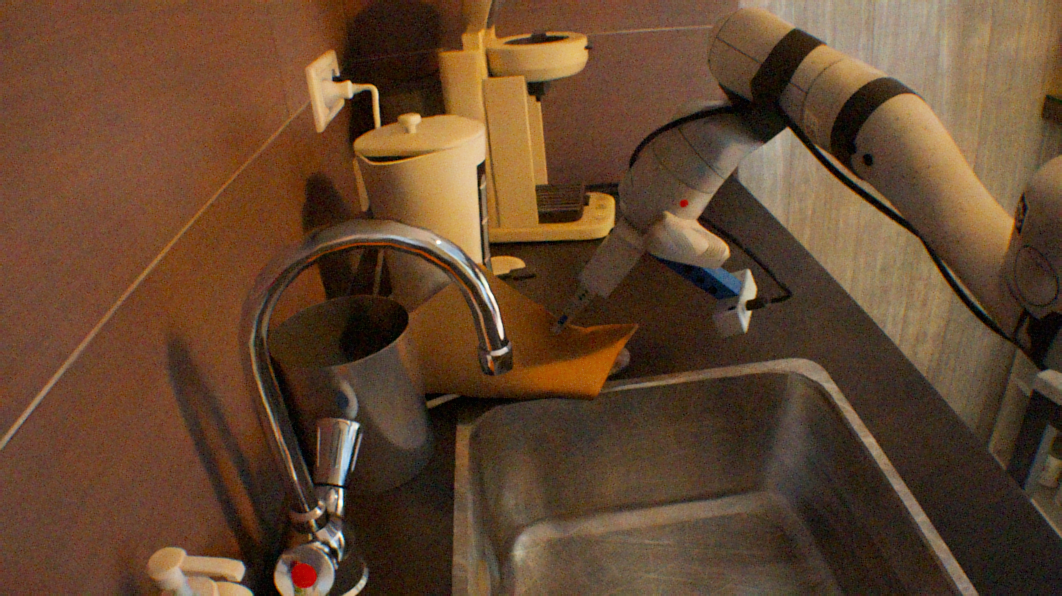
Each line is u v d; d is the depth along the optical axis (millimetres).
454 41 1102
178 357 442
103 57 370
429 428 639
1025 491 620
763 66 500
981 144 1234
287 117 739
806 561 692
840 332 761
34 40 304
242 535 502
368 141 750
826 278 873
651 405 722
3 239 277
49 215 314
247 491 526
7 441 268
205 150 516
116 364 365
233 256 557
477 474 660
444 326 739
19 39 292
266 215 648
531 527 770
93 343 344
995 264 370
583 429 730
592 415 723
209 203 521
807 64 478
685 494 778
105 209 368
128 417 370
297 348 632
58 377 312
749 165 1232
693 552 728
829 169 479
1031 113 1208
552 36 995
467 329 744
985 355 1477
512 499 749
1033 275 313
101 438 340
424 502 593
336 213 925
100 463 335
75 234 336
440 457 644
